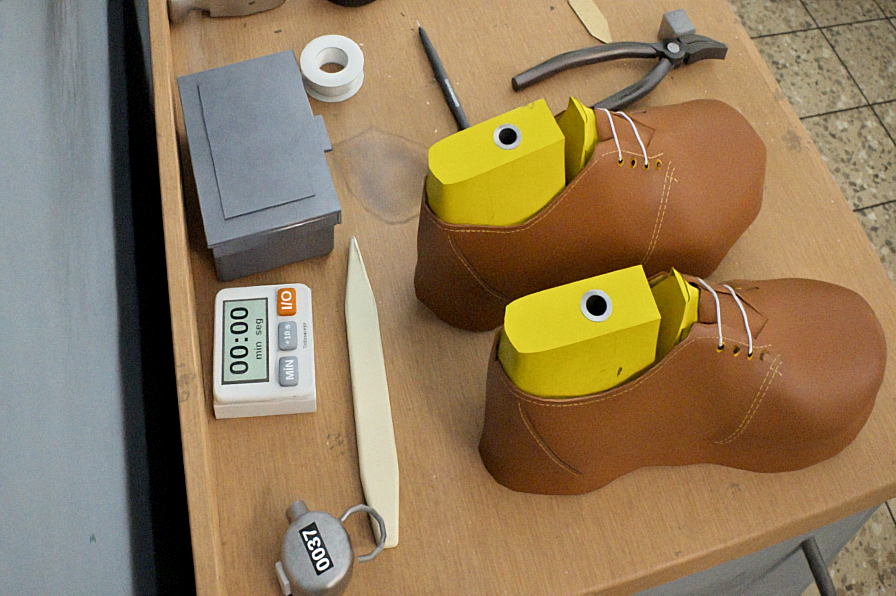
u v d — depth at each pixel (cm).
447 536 52.5
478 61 75.1
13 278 32.4
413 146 69.7
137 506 55.2
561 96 72.8
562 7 79.1
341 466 55.0
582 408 48.6
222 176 62.0
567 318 46.9
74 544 36.0
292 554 49.2
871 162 192.6
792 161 68.9
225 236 59.3
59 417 36.9
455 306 59.3
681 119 61.6
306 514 50.6
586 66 74.8
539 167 54.0
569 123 56.1
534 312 47.4
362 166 68.6
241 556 51.8
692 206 58.9
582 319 46.8
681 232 59.2
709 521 52.6
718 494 53.5
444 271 57.1
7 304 31.0
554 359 46.7
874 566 140.9
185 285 56.3
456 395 57.7
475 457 55.3
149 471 63.6
